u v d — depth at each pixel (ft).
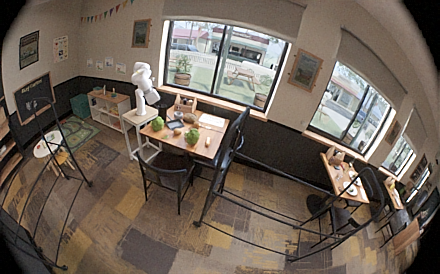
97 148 6.212
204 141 4.653
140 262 2.998
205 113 6.236
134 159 6.370
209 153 4.243
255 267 3.500
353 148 5.544
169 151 7.354
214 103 6.100
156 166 4.537
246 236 4.500
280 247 4.158
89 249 2.564
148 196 5.073
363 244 3.471
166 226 4.303
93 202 4.018
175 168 4.656
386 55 2.131
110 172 5.386
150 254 3.333
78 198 3.822
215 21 4.159
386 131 3.808
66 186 3.908
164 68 6.271
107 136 7.121
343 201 6.257
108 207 4.135
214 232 4.486
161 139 4.308
